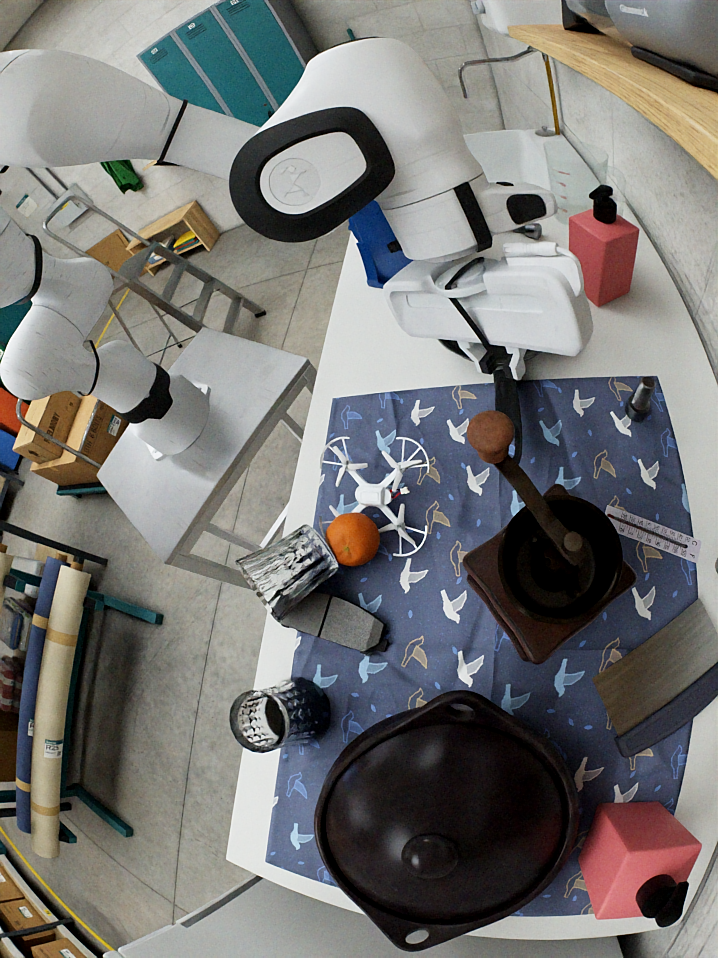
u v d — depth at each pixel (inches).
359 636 16.46
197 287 111.85
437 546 17.42
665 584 12.34
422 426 20.19
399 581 17.47
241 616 59.76
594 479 15.48
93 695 65.23
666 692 10.33
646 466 14.53
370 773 11.53
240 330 90.80
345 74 6.32
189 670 59.30
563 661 13.15
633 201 19.32
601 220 14.49
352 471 18.80
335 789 12.03
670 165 12.18
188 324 72.00
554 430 17.17
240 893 13.29
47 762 41.11
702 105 3.25
